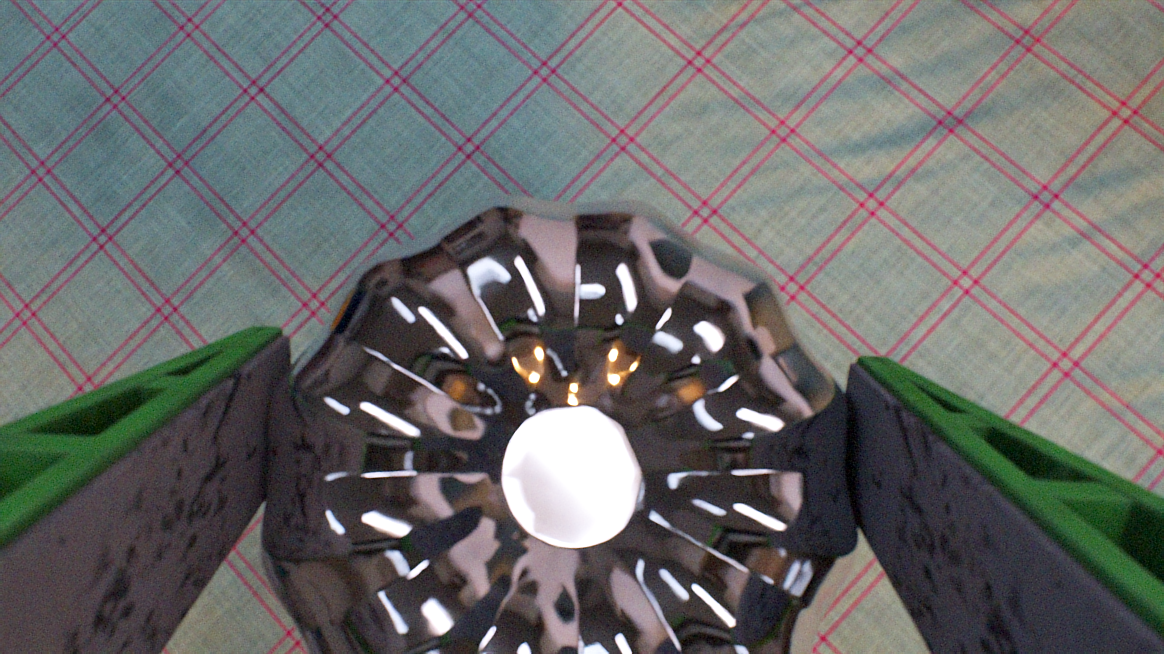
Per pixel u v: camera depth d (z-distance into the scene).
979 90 0.298
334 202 0.318
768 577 0.087
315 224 0.318
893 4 0.307
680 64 0.313
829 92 0.304
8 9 0.351
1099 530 0.068
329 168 0.321
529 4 0.324
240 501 0.089
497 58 0.321
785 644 0.085
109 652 0.064
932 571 0.079
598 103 0.313
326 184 0.320
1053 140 0.292
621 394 0.093
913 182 0.295
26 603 0.054
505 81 0.319
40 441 0.067
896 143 0.298
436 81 0.323
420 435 0.085
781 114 0.305
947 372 0.282
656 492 0.091
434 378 0.087
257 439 0.093
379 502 0.082
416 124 0.320
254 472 0.093
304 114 0.326
